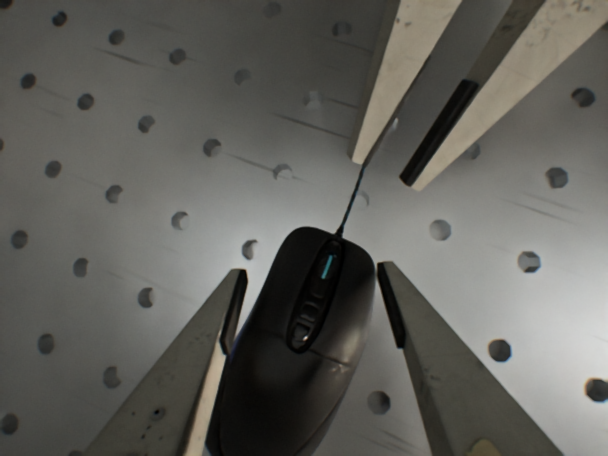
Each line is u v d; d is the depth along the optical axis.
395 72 0.080
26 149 0.224
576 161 0.184
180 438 0.062
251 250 0.210
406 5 0.073
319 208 0.197
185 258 0.201
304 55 0.212
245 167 0.205
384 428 0.176
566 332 0.173
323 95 0.206
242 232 0.200
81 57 0.230
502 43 0.082
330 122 0.203
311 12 0.215
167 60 0.222
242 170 0.205
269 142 0.206
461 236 0.186
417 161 0.096
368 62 0.206
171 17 0.226
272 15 0.231
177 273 0.201
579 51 0.193
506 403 0.064
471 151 0.202
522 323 0.176
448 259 0.185
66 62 0.231
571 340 0.172
